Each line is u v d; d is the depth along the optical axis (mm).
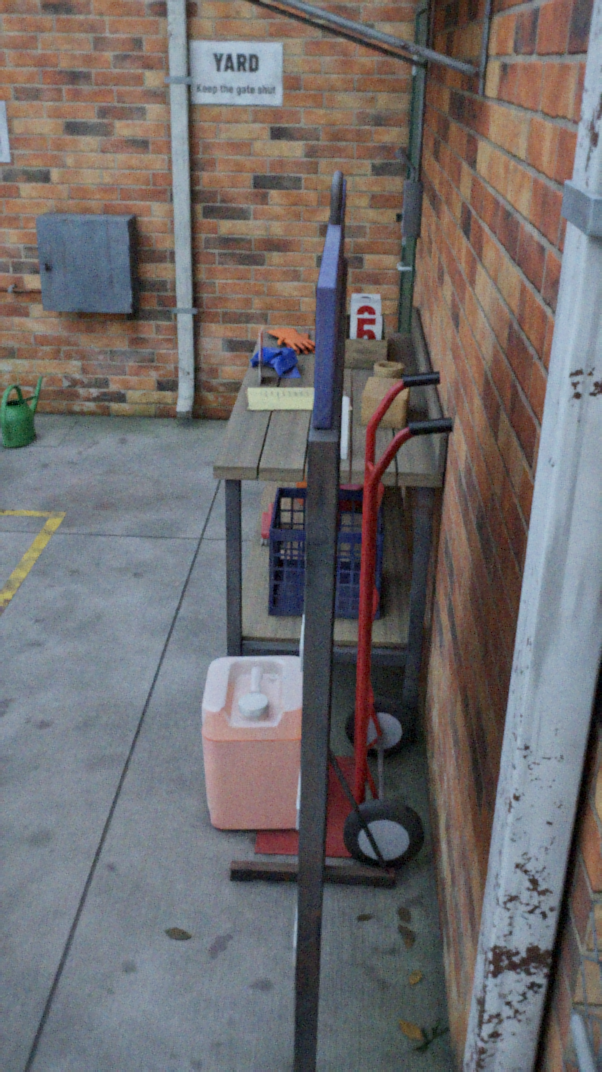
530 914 1126
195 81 4998
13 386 5185
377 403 2958
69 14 4906
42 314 5517
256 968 2281
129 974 2259
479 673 1900
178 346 5479
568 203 883
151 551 4186
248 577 3297
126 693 3253
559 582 956
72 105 5074
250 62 4951
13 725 3086
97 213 5284
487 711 1784
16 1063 2055
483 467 1954
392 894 2492
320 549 1043
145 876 2530
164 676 3346
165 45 4942
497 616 1714
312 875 1222
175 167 5100
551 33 1434
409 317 4336
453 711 2288
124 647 3505
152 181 5205
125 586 3906
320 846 1203
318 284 973
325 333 981
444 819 2383
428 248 3557
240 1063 2065
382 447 2832
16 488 4762
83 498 4671
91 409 5727
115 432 5494
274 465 2691
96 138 5133
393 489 3997
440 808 2478
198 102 5037
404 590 3237
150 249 5347
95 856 2589
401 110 5010
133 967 2277
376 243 5278
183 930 2373
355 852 2537
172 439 5412
